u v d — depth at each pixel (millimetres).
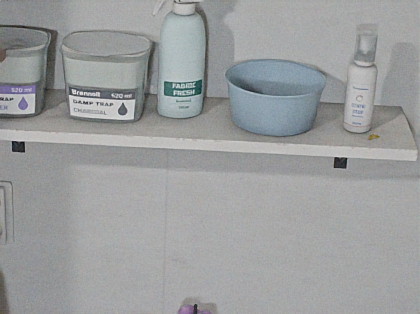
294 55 1683
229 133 1585
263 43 1675
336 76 1696
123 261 1848
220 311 1888
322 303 1877
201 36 1583
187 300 1880
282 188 1783
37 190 1792
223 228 1817
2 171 1778
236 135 1579
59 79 1707
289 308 1883
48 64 1696
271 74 1681
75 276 1863
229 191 1787
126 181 1782
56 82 1709
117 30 1670
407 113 1721
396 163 1759
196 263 1847
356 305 1878
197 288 1869
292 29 1665
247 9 1652
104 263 1850
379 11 1650
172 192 1789
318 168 1766
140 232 1823
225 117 1639
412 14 1651
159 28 1668
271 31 1667
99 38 1609
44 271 1859
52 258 1848
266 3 1648
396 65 1687
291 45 1676
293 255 1837
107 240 1831
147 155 1761
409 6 1646
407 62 1684
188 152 1758
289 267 1847
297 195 1788
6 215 1806
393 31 1663
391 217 1802
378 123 1646
